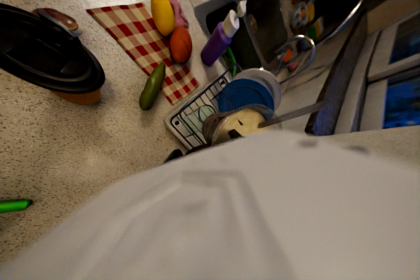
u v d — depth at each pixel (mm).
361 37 818
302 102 565
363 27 838
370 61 724
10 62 186
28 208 253
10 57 186
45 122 267
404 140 267
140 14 377
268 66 774
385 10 858
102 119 308
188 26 467
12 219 247
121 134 325
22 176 252
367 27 906
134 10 369
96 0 331
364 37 867
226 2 586
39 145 261
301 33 1084
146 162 352
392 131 288
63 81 203
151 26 390
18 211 249
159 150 374
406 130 278
